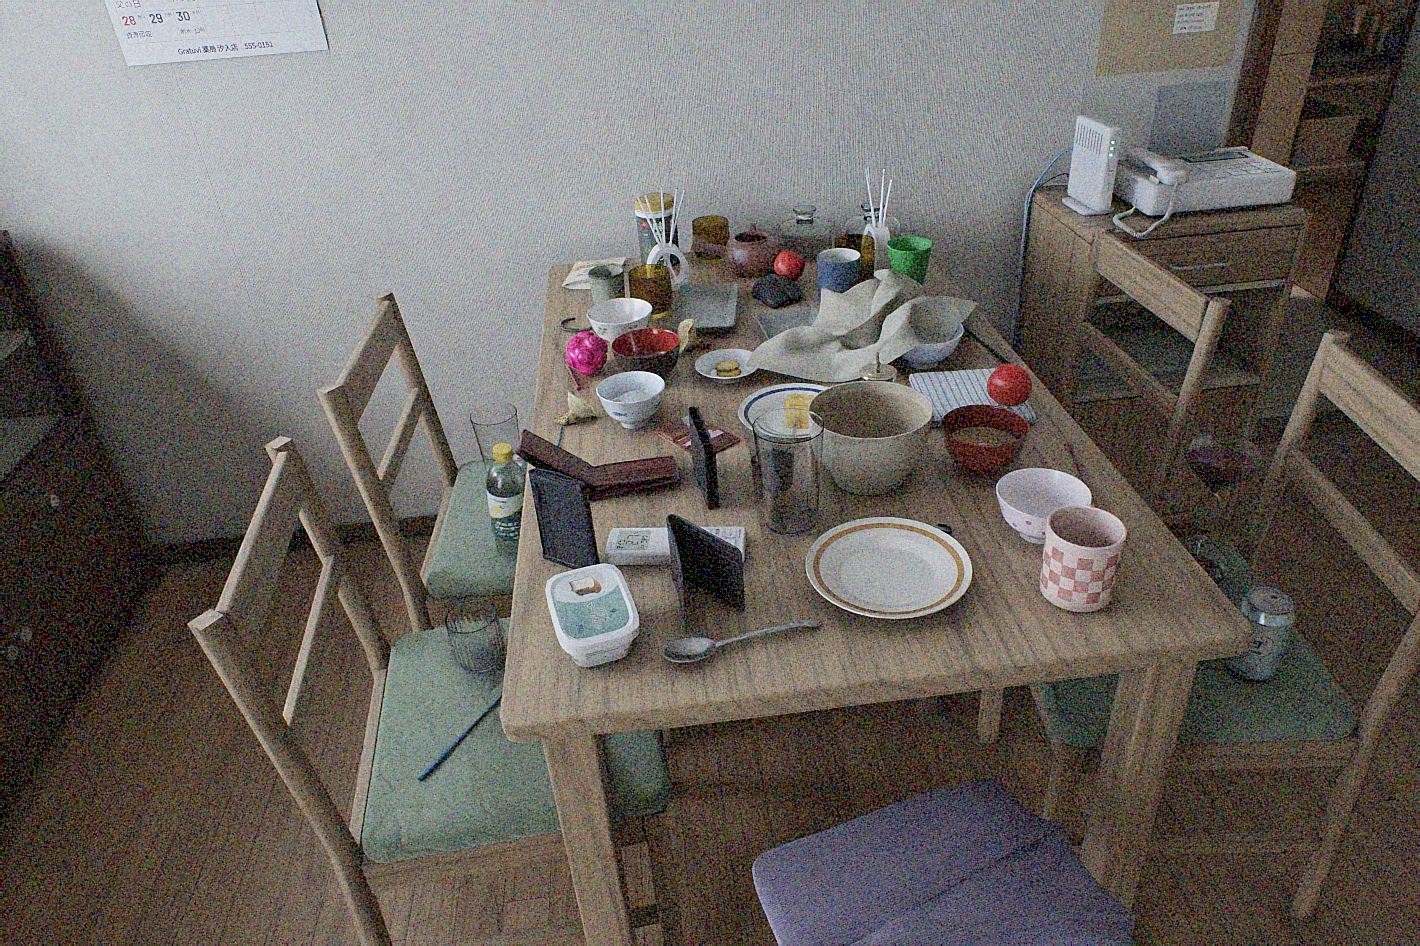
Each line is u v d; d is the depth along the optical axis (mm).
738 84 2016
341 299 2168
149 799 1834
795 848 1100
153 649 2200
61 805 1835
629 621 1037
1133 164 2013
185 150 1973
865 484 1268
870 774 1780
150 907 1638
